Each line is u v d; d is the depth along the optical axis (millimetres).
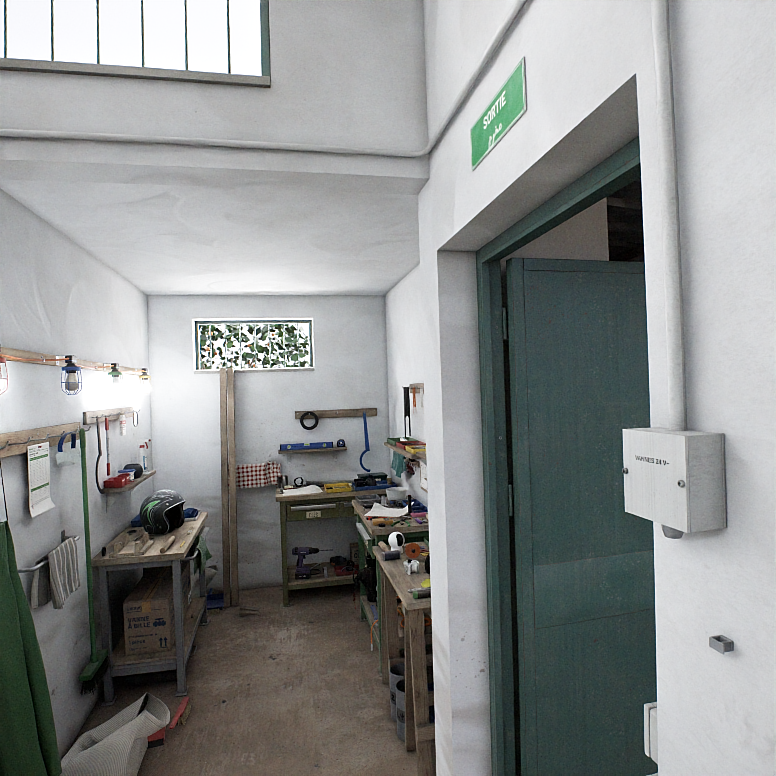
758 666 557
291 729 2539
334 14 1636
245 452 4418
